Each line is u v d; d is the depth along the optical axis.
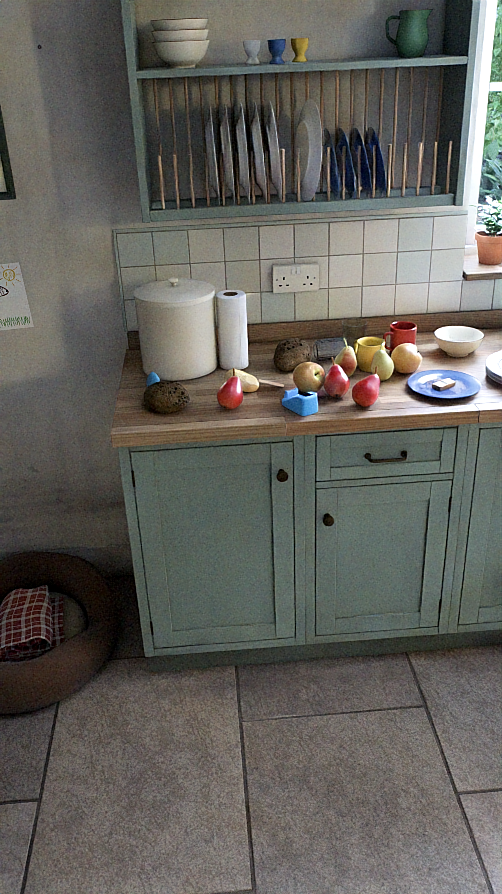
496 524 2.305
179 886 1.904
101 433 2.736
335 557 2.311
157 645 2.419
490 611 2.450
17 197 2.351
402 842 1.984
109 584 2.964
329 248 2.481
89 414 2.699
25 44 2.166
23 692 2.328
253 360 2.457
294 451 2.135
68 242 2.422
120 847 2.001
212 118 2.274
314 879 1.907
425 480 2.208
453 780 2.142
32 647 2.503
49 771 2.217
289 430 2.070
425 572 2.360
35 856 1.988
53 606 2.703
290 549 2.286
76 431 2.725
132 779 2.183
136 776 2.191
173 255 2.456
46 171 2.322
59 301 2.506
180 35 2.007
